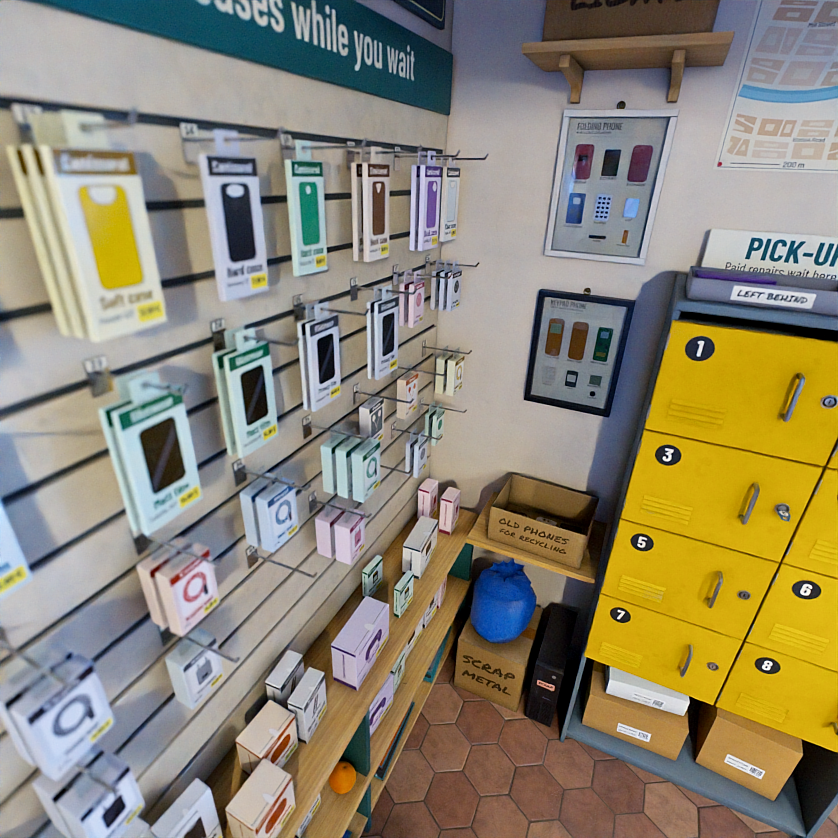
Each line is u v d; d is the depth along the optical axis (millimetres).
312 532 1209
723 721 1519
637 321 1436
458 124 1431
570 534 1484
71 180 476
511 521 1565
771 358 1011
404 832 1493
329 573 1337
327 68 889
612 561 1353
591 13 1029
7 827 659
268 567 1073
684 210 1284
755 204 1219
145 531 648
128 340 665
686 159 1241
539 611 1932
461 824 1517
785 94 1119
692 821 1545
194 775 997
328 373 1010
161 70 626
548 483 1768
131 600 762
